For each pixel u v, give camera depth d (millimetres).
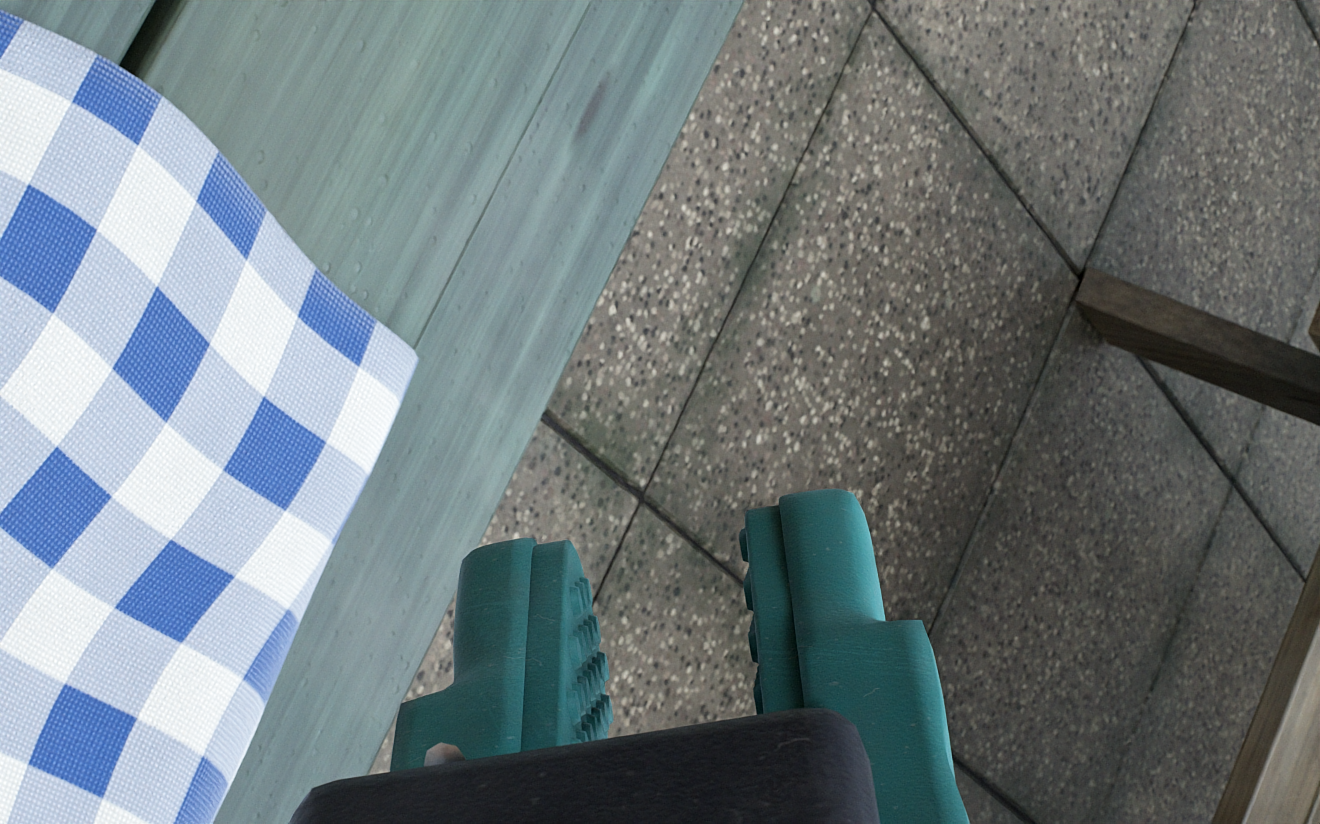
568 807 124
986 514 2457
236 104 660
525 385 1220
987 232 2361
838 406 2219
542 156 1199
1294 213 2889
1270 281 2870
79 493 640
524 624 208
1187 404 2759
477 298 1182
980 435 2420
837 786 122
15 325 615
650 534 2041
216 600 676
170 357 657
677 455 2049
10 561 626
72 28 613
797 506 217
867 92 2165
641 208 1264
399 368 721
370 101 698
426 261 727
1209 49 2648
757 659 203
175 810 676
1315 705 2082
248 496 683
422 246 725
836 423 2222
